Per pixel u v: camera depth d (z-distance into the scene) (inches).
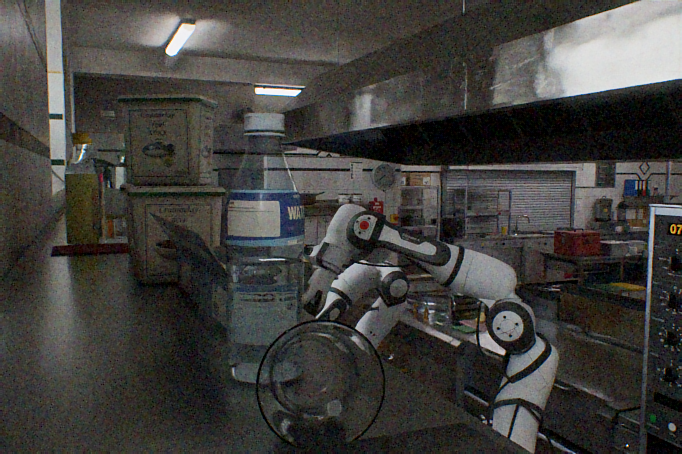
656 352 78.77
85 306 30.07
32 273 39.91
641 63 60.48
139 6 190.39
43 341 23.76
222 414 16.63
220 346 23.20
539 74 74.05
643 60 60.26
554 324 153.12
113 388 18.59
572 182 421.52
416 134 174.54
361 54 264.00
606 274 301.71
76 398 17.75
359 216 58.40
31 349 22.67
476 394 135.97
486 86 83.86
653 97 100.31
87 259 46.58
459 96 89.96
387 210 274.60
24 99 41.85
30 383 19.00
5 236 30.28
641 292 269.37
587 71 66.99
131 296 32.59
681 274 75.13
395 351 169.17
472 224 392.67
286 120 167.40
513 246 373.14
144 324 26.53
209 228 36.67
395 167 274.45
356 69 143.37
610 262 309.10
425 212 380.08
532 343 54.13
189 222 36.20
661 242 77.63
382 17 202.00
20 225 37.10
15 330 25.40
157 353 22.25
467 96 88.08
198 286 29.05
